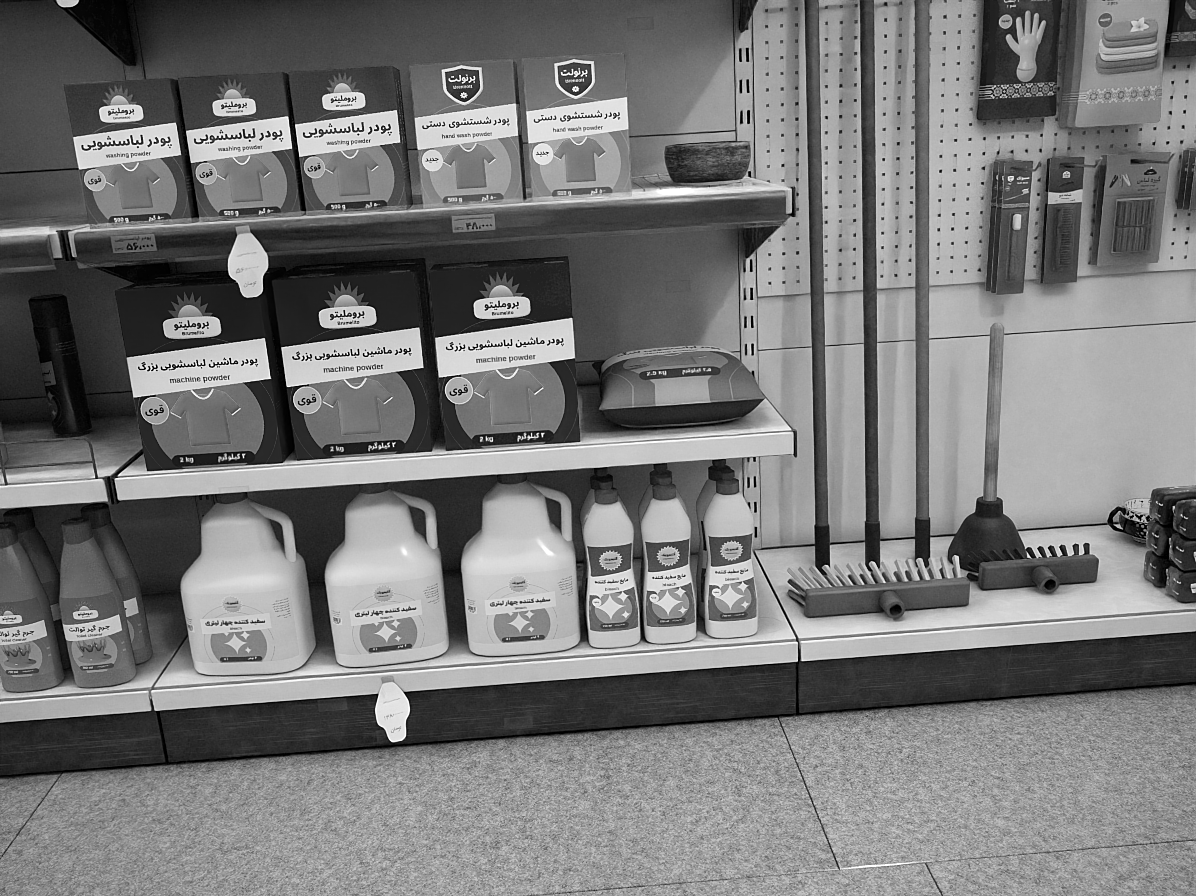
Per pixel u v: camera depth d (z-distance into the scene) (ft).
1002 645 5.908
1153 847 4.834
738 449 5.523
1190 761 5.432
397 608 5.751
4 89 6.098
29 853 5.231
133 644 5.959
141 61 6.092
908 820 5.108
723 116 6.350
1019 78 6.203
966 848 4.895
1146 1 5.998
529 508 5.702
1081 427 6.994
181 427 5.417
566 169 5.197
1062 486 7.097
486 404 5.475
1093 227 6.630
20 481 5.432
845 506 7.052
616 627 5.842
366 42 6.135
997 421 6.456
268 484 5.438
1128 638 6.005
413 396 5.451
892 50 6.286
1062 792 5.248
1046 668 6.028
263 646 5.754
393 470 5.454
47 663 5.753
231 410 5.401
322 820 5.356
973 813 5.131
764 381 6.796
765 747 5.757
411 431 5.500
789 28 6.223
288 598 5.729
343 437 5.489
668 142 6.373
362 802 5.481
